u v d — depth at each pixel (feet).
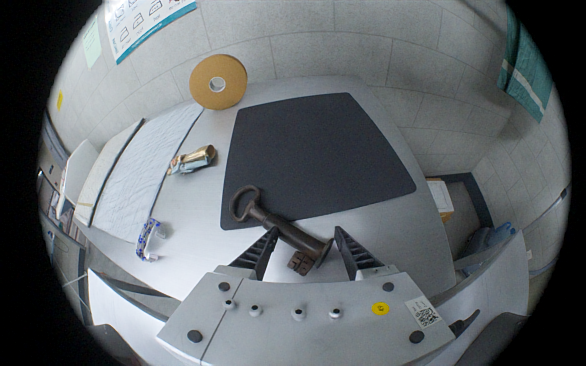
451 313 0.327
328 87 1.394
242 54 1.396
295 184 0.769
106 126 1.589
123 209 0.726
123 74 1.041
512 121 1.442
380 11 0.968
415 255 0.528
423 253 0.525
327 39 1.313
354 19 1.098
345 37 1.281
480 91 1.404
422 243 0.551
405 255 0.537
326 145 0.907
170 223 0.684
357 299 0.192
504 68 0.396
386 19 1.033
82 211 0.694
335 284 0.232
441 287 0.415
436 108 1.893
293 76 1.676
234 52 1.361
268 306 0.182
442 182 2.961
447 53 1.149
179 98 1.691
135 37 0.709
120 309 0.289
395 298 0.177
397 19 1.000
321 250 0.506
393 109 2.010
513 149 1.578
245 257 0.380
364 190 0.721
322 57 1.488
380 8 0.937
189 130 1.190
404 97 1.832
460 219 3.052
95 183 0.969
